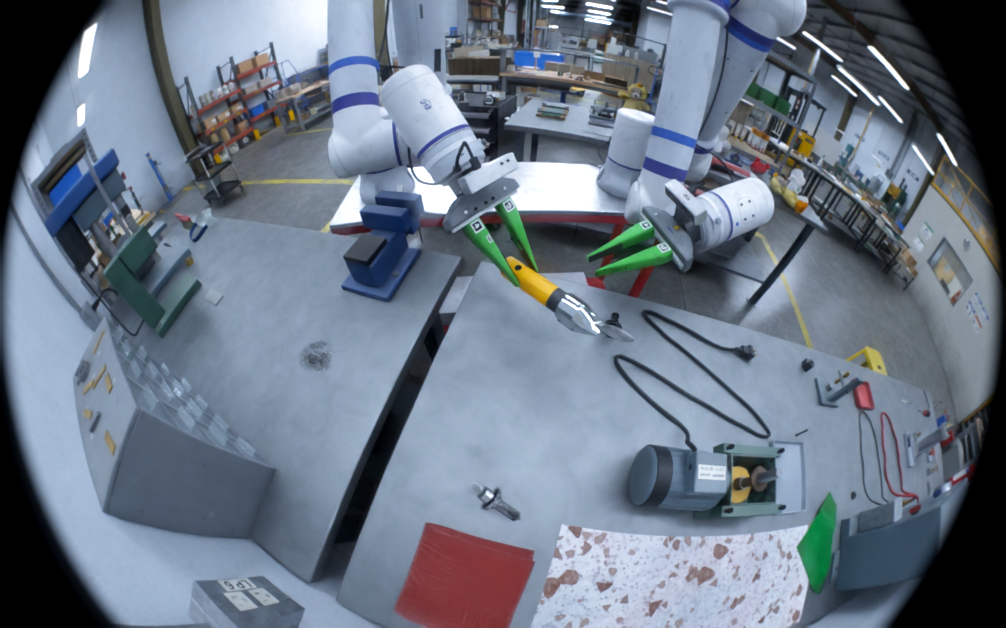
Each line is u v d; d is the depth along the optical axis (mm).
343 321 574
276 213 2500
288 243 748
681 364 520
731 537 297
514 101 1644
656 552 308
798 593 165
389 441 1029
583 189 932
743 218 387
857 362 1379
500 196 449
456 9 11799
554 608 267
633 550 316
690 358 528
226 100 3985
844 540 181
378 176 794
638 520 347
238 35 3213
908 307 1907
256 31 3623
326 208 2479
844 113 6874
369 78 406
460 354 534
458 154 355
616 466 406
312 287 634
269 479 350
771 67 10998
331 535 326
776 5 165
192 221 872
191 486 192
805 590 161
